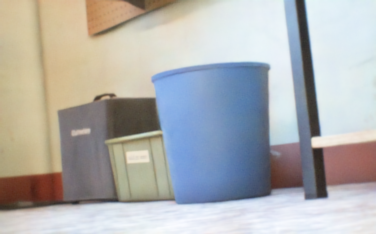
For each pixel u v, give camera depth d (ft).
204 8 6.816
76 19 8.631
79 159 7.226
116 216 4.407
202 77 4.907
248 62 4.965
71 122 7.295
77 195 7.250
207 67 4.884
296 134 5.984
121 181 6.500
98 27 8.121
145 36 7.560
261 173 5.038
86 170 7.143
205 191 4.940
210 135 4.913
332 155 5.695
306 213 3.102
